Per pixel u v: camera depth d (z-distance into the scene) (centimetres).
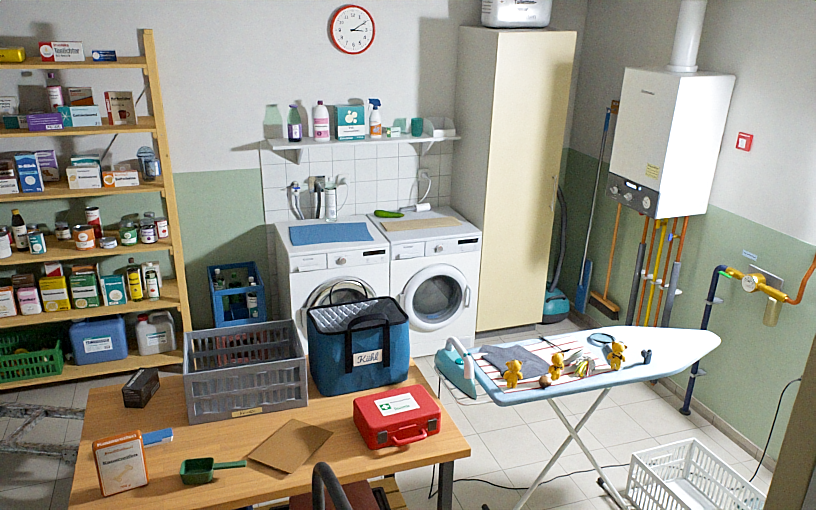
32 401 380.2
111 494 191.9
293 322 248.4
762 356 332.4
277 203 419.7
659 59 377.9
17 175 368.0
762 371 333.5
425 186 448.4
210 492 193.9
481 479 325.1
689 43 331.3
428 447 213.5
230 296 412.1
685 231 364.6
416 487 319.1
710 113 331.6
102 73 361.7
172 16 361.8
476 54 394.4
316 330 230.7
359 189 433.8
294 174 415.9
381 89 413.7
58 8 344.3
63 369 389.3
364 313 255.4
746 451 348.6
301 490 197.8
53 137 366.3
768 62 310.6
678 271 373.2
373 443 210.4
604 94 428.7
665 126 331.6
